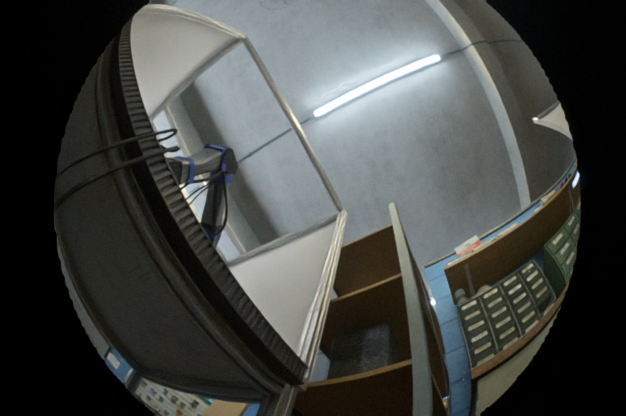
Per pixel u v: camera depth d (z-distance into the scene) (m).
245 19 1.947
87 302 0.540
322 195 2.387
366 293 0.797
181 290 0.325
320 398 0.530
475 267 1.072
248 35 2.005
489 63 1.485
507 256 1.024
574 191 0.790
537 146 1.818
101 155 0.284
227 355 0.362
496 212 2.142
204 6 1.908
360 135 2.168
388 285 0.776
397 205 2.302
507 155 1.950
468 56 1.694
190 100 2.292
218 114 2.298
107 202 0.363
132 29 0.431
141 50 0.634
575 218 0.555
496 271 1.058
